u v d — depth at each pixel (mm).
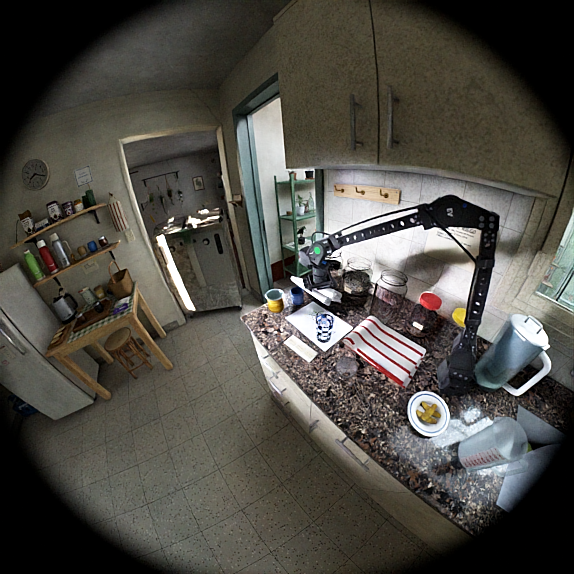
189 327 1979
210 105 1208
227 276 1876
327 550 402
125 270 1351
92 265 1165
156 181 3742
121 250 1313
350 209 795
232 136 1319
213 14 334
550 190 110
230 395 1293
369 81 253
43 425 677
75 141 679
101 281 1268
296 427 1068
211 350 1691
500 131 136
